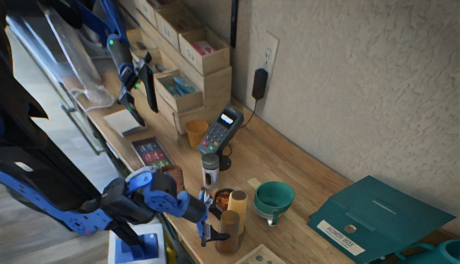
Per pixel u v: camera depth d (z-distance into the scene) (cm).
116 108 90.0
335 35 53.8
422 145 49.8
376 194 51.1
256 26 68.4
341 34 53.0
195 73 77.1
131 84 59.8
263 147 81.7
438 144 48.2
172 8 84.3
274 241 59.2
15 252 154.6
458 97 44.3
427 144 49.2
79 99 90.6
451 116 45.7
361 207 49.1
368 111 53.9
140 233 110.3
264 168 75.7
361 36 50.6
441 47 43.8
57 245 158.4
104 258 153.7
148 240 106.9
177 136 78.0
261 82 70.7
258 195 62.7
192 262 139.3
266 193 64.1
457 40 42.6
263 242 58.9
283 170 75.2
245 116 85.2
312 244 58.9
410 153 51.7
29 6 123.1
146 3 84.9
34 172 37.0
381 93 51.1
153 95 59.0
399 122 50.8
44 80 262.5
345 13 51.5
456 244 49.1
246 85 80.0
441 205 52.6
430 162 50.2
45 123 228.5
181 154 78.6
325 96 59.7
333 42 54.5
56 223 168.5
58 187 39.8
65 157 57.2
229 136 65.6
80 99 90.6
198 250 57.0
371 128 54.7
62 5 54.3
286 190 60.4
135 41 95.8
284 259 56.1
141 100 93.9
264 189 62.1
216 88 79.4
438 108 46.3
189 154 78.7
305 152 70.6
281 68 66.5
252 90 74.6
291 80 65.4
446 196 51.2
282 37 63.2
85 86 95.1
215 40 78.0
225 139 65.2
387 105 51.1
